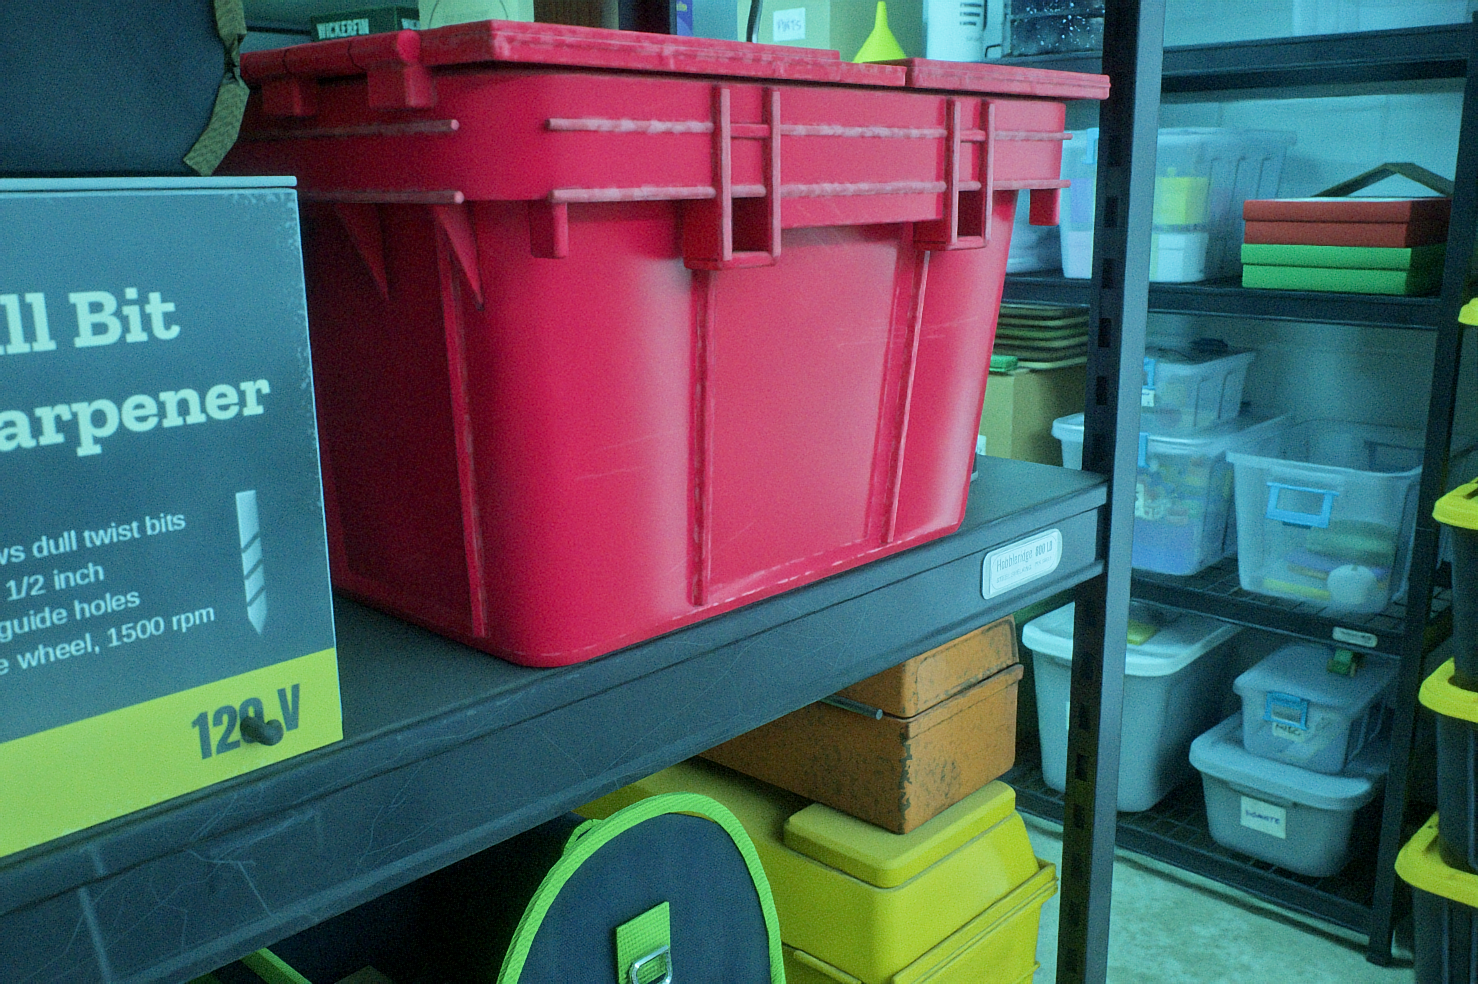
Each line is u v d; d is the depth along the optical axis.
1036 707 3.722
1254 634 3.567
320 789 0.458
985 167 0.618
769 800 0.938
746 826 0.901
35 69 0.380
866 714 0.840
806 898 0.853
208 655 0.427
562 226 0.450
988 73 0.602
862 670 0.682
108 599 0.401
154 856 0.418
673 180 0.481
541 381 0.488
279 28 6.113
